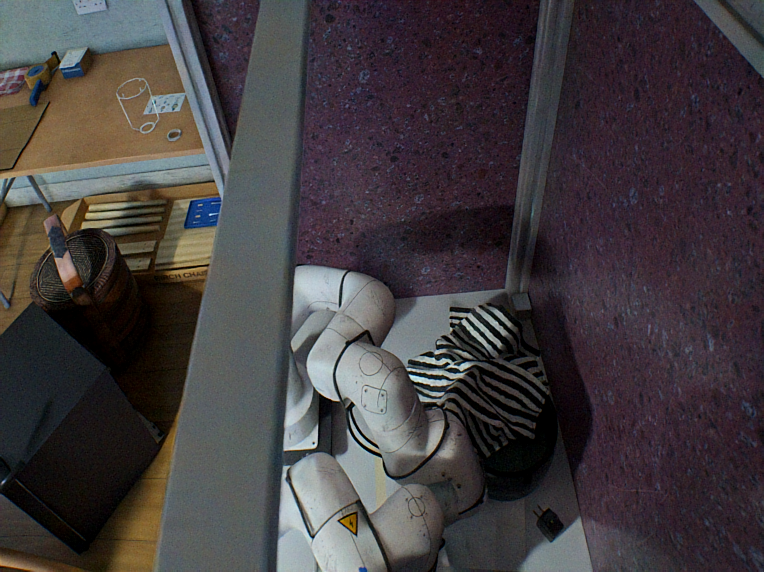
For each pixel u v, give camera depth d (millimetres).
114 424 1665
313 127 958
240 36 851
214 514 157
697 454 516
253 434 173
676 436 559
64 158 1872
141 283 2417
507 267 1194
